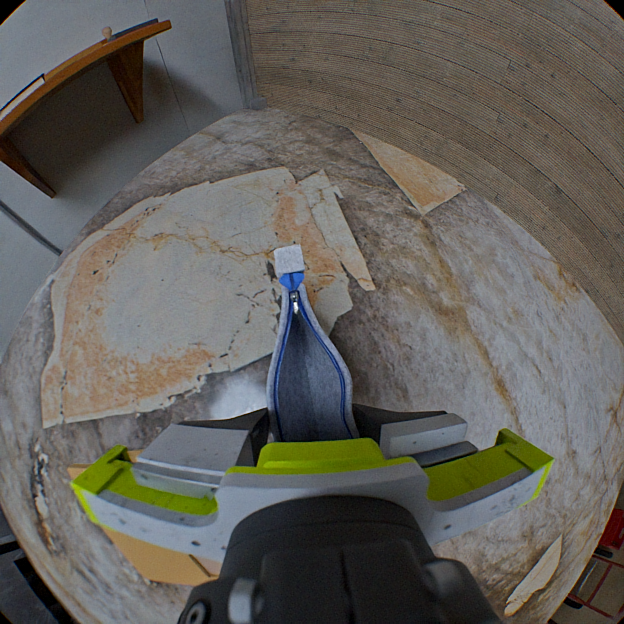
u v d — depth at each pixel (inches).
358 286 9.54
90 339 8.55
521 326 9.03
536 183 8.54
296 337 8.59
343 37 7.75
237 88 27.68
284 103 14.84
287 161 12.48
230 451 2.80
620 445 5.90
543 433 7.16
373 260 9.99
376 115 12.09
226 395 8.02
